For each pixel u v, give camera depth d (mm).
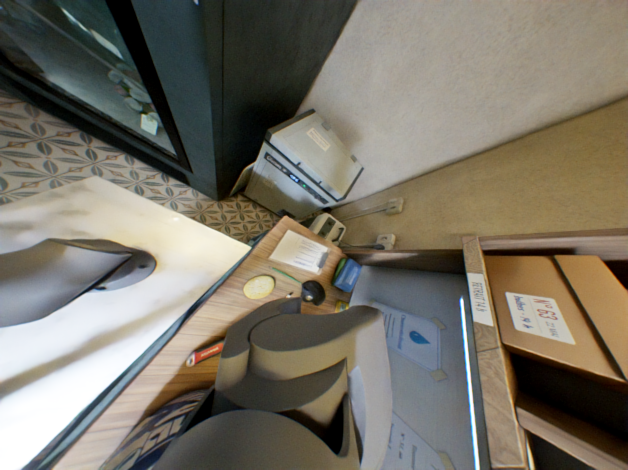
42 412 180
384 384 81
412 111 692
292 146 624
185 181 912
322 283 528
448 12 450
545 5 398
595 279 169
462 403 271
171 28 256
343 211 1466
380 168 1028
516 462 121
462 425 256
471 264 238
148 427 211
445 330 354
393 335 417
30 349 182
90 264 151
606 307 152
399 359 372
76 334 203
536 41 447
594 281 169
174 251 280
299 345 61
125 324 230
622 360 129
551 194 429
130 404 235
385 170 1030
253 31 304
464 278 402
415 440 275
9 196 626
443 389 295
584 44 428
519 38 451
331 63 634
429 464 250
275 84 494
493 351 166
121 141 708
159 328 251
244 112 490
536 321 174
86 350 205
